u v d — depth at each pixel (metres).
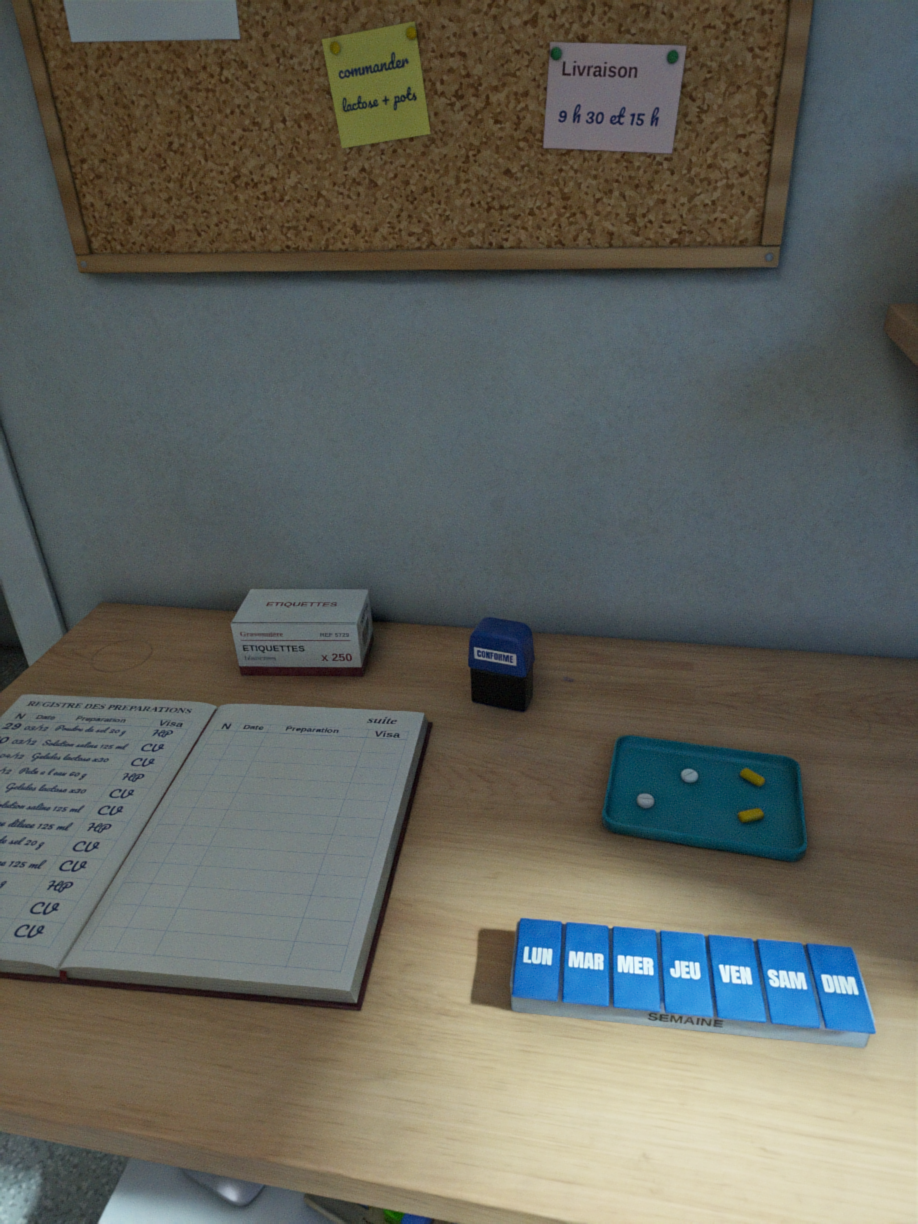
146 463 0.917
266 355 0.831
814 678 0.831
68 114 0.741
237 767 0.726
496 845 0.660
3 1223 1.246
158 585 0.996
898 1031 0.518
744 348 0.743
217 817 0.675
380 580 0.934
